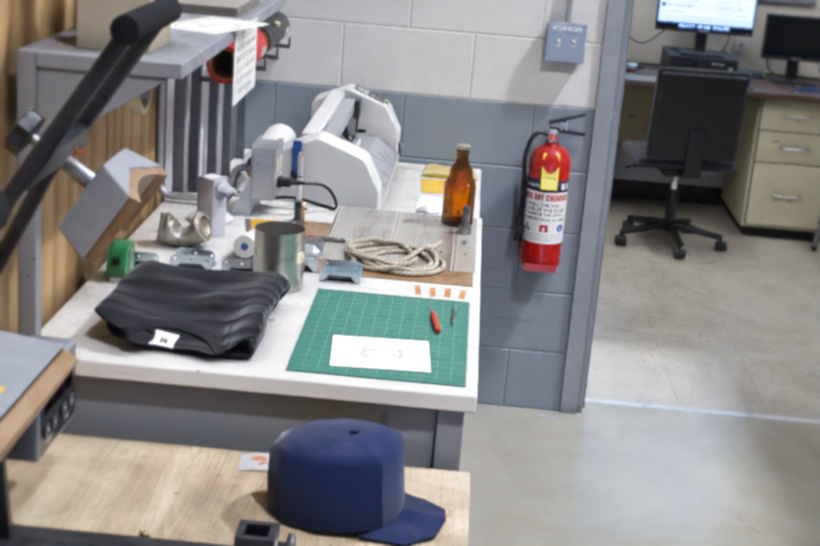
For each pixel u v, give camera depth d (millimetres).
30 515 1984
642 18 7344
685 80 6210
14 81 2185
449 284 2804
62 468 2137
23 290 2226
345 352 2369
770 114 6772
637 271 6230
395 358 2360
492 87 4271
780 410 4727
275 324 2492
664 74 6196
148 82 2120
